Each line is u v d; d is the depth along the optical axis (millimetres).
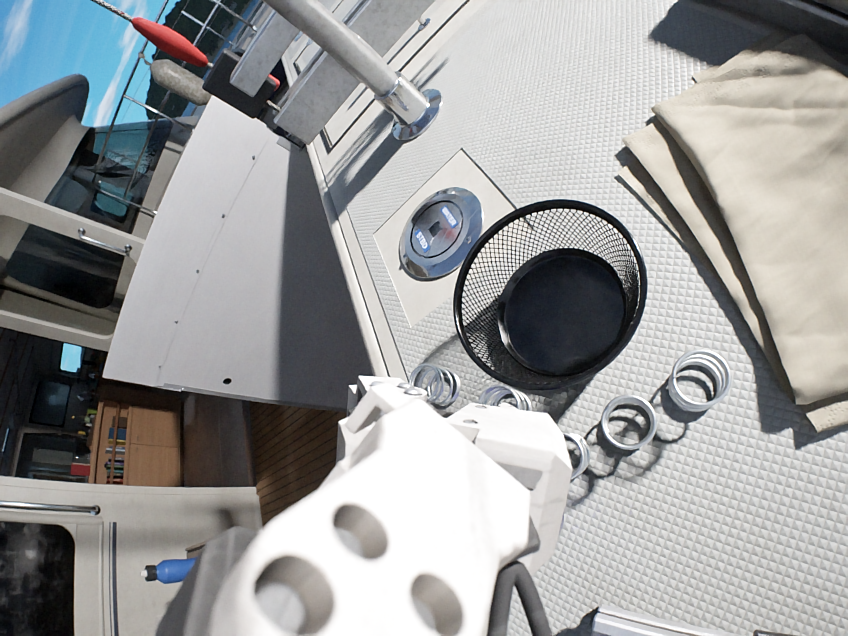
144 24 256
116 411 3097
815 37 103
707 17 155
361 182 413
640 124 188
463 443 60
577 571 157
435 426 60
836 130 94
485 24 323
